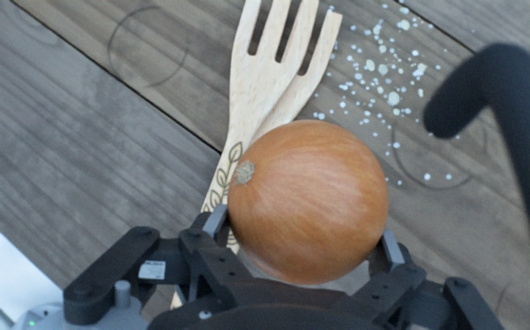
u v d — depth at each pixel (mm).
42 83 381
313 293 149
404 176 340
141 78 371
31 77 383
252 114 340
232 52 363
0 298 512
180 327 122
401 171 341
